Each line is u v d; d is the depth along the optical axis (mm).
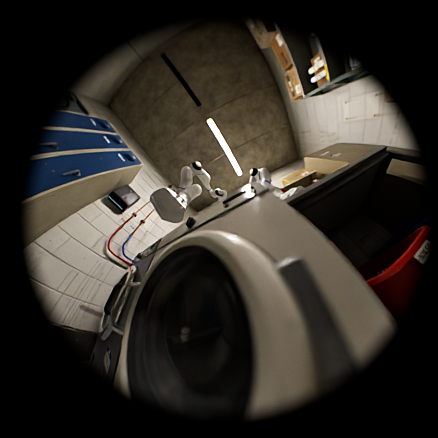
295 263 93
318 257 97
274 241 160
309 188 317
